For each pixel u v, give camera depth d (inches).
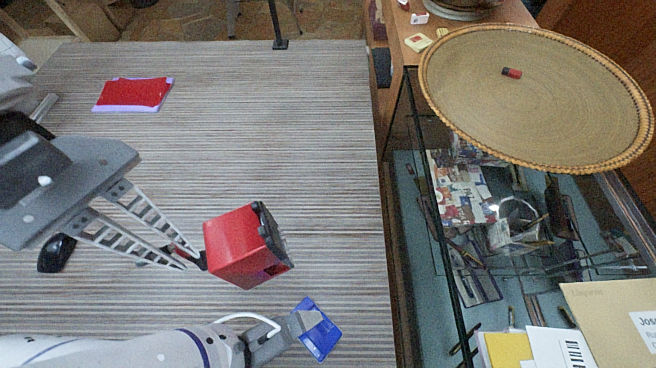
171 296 23.24
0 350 9.48
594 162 19.30
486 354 14.23
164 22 105.08
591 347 12.75
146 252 10.42
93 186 8.91
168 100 36.15
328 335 20.07
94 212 9.41
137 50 42.24
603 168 18.48
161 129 33.42
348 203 27.68
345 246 25.32
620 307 13.63
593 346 12.77
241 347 10.86
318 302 22.82
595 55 25.22
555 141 21.49
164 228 11.16
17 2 115.17
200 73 39.04
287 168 30.07
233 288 23.51
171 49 42.24
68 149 8.45
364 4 70.05
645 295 13.90
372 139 32.09
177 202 28.03
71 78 38.87
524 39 27.69
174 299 23.11
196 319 22.28
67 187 8.48
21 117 8.00
